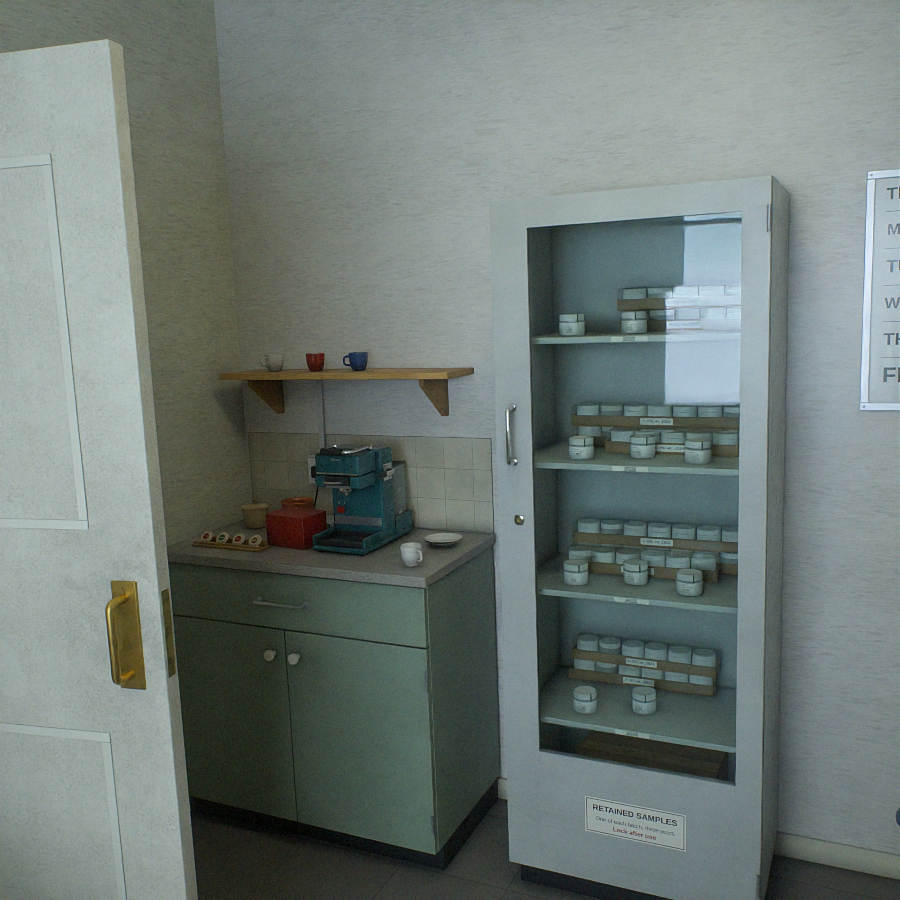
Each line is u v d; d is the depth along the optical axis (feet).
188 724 9.440
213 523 10.137
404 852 8.817
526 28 8.502
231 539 9.300
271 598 8.731
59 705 5.542
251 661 8.950
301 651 8.670
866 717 8.190
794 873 8.406
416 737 8.272
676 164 8.131
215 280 10.041
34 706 5.593
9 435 5.321
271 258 10.079
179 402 9.581
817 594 8.201
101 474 5.203
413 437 9.649
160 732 5.383
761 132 7.799
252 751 9.128
